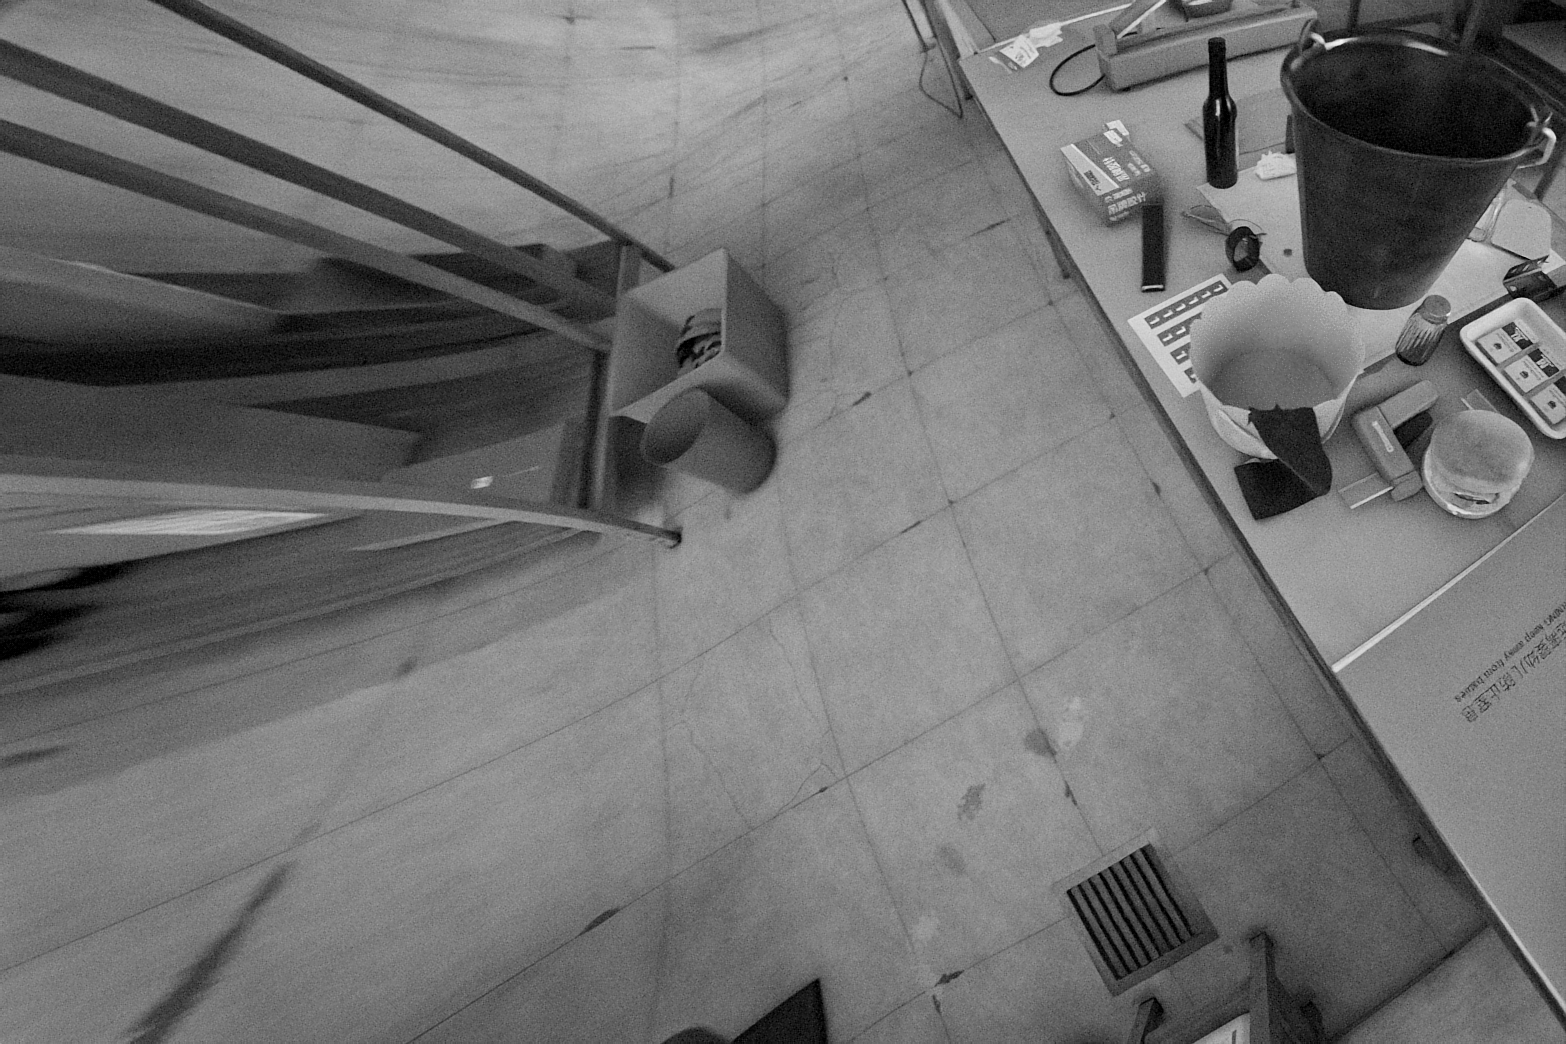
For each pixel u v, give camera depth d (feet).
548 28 8.440
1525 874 1.348
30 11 6.857
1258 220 2.458
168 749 3.313
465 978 2.768
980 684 3.736
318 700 3.402
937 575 4.074
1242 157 2.688
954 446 4.581
